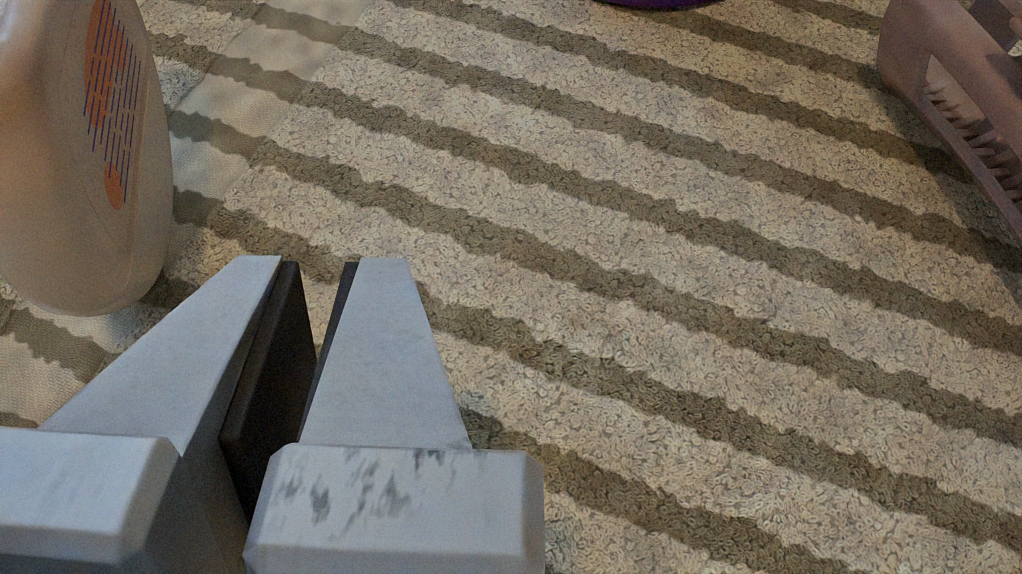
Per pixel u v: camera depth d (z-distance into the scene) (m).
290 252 0.192
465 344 0.179
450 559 0.054
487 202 0.198
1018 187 0.184
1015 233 0.173
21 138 0.122
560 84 0.217
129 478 0.059
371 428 0.069
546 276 0.187
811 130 0.207
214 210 0.199
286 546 0.055
